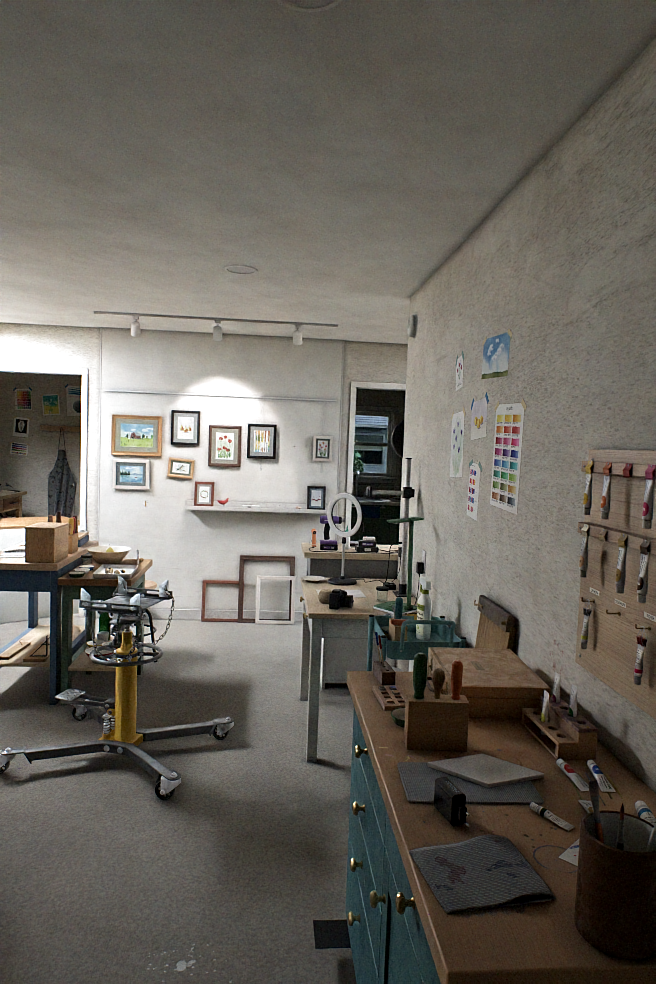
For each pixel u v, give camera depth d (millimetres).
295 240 3077
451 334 3149
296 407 5895
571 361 1865
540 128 1930
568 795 1372
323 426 5912
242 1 1426
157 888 2367
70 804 2886
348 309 4573
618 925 924
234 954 2076
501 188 2379
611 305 1653
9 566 3822
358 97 1799
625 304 1587
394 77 1695
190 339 5774
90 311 5013
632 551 1496
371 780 1711
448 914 1006
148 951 2074
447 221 2743
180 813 2849
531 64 1615
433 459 3420
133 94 1829
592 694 1685
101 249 3349
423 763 1477
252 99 1831
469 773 1419
